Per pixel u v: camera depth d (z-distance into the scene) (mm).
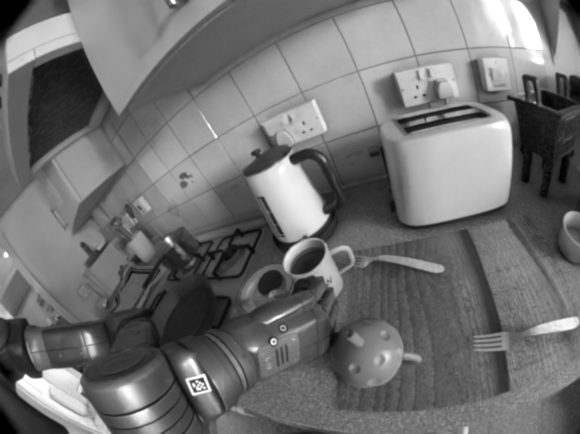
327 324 191
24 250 631
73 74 223
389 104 438
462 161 268
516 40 179
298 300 182
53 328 156
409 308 285
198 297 560
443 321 241
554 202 222
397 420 174
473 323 212
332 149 559
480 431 384
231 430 890
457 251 306
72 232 979
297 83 453
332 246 471
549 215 219
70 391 1115
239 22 222
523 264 212
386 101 435
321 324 185
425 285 297
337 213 552
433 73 324
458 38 264
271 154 418
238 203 771
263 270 490
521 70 230
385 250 390
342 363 179
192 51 239
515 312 179
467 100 362
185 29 169
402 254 364
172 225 969
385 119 467
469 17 210
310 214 462
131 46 178
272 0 188
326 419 213
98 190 691
